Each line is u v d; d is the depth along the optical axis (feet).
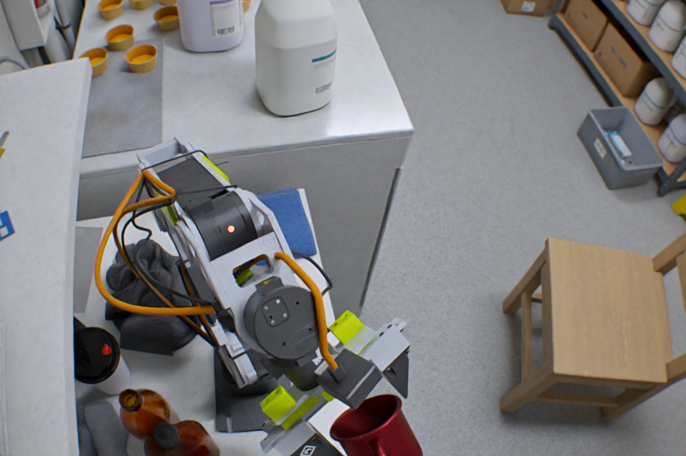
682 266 4.789
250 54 3.914
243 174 3.611
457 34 9.634
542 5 10.127
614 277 5.129
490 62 9.259
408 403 5.809
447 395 5.892
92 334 2.469
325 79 3.405
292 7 2.937
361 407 2.013
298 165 3.668
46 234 1.565
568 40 9.653
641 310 4.935
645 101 8.070
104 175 3.271
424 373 6.021
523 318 5.831
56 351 1.363
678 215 7.740
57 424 1.249
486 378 6.037
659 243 7.377
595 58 9.125
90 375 2.348
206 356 2.929
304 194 3.603
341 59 3.962
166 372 2.850
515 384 6.015
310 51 3.137
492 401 5.883
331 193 4.036
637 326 4.830
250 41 4.003
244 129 3.486
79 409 2.613
